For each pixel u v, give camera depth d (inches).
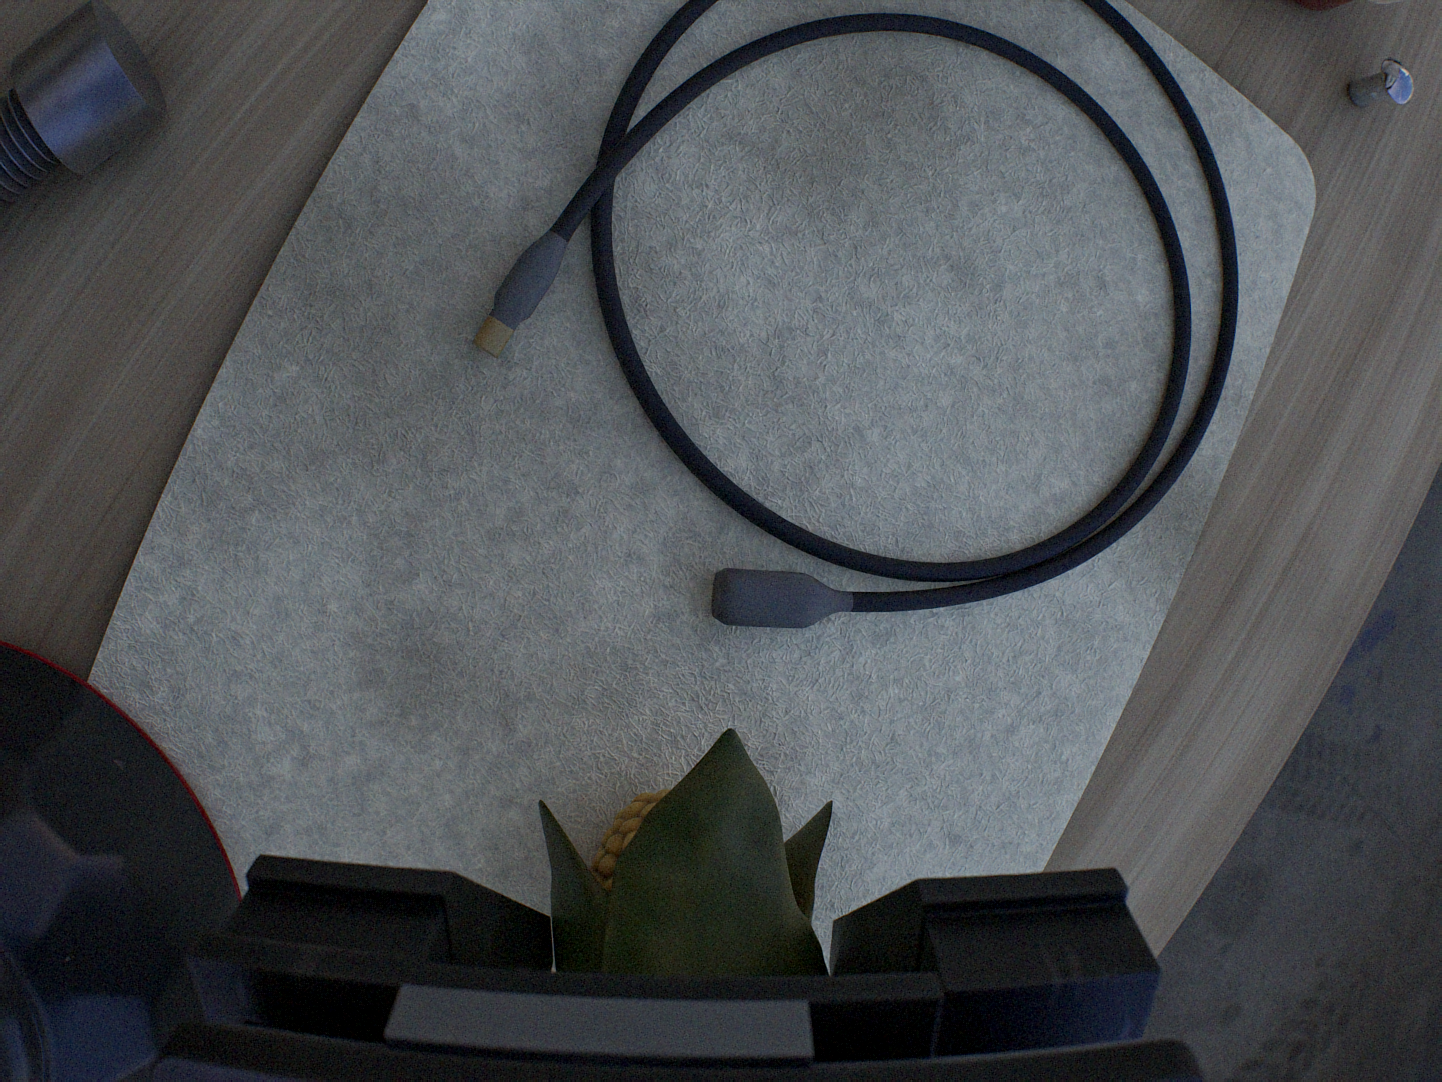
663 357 8.86
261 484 8.20
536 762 8.85
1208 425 9.95
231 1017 4.13
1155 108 9.79
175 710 8.14
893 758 9.58
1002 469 9.62
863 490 9.33
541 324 8.62
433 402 8.47
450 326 8.46
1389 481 11.00
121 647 8.00
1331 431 10.72
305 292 8.17
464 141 8.37
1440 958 60.11
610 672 8.94
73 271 7.82
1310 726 54.48
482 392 8.56
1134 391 9.90
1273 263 10.23
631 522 8.90
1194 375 10.06
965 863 9.83
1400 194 10.85
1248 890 54.39
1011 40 9.39
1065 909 4.78
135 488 8.08
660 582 8.99
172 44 7.85
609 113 8.62
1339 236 10.62
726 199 8.89
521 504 8.69
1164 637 10.33
